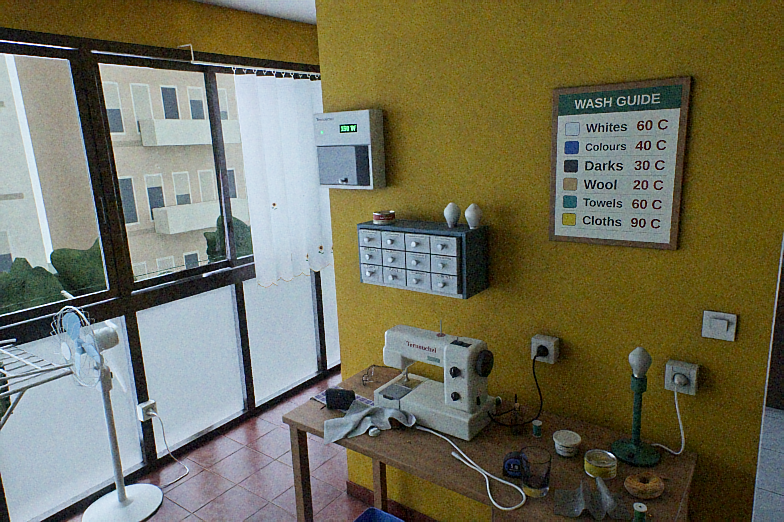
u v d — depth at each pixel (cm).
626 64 158.1
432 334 186.8
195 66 301.5
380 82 209.6
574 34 164.7
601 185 167.6
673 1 148.5
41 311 249.6
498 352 203.2
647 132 157.2
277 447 314.1
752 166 145.6
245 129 315.6
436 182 203.9
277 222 339.8
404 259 197.6
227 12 309.4
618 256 170.3
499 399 195.2
